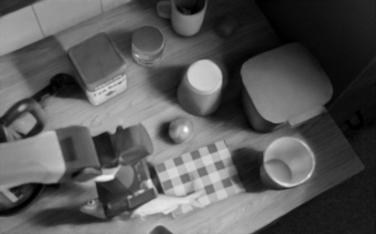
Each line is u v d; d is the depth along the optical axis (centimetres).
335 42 108.4
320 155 111.3
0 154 67.6
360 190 203.7
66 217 102.8
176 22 114.8
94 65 101.6
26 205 100.9
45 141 71.6
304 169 102.4
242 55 118.8
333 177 109.8
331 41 109.7
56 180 74.2
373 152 209.9
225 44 119.5
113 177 83.7
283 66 101.6
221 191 105.0
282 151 106.2
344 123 170.1
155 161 108.3
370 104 160.4
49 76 113.5
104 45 103.4
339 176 109.9
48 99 110.2
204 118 112.5
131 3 121.6
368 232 197.9
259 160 110.0
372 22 94.4
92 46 103.1
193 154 107.5
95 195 104.8
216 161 107.2
